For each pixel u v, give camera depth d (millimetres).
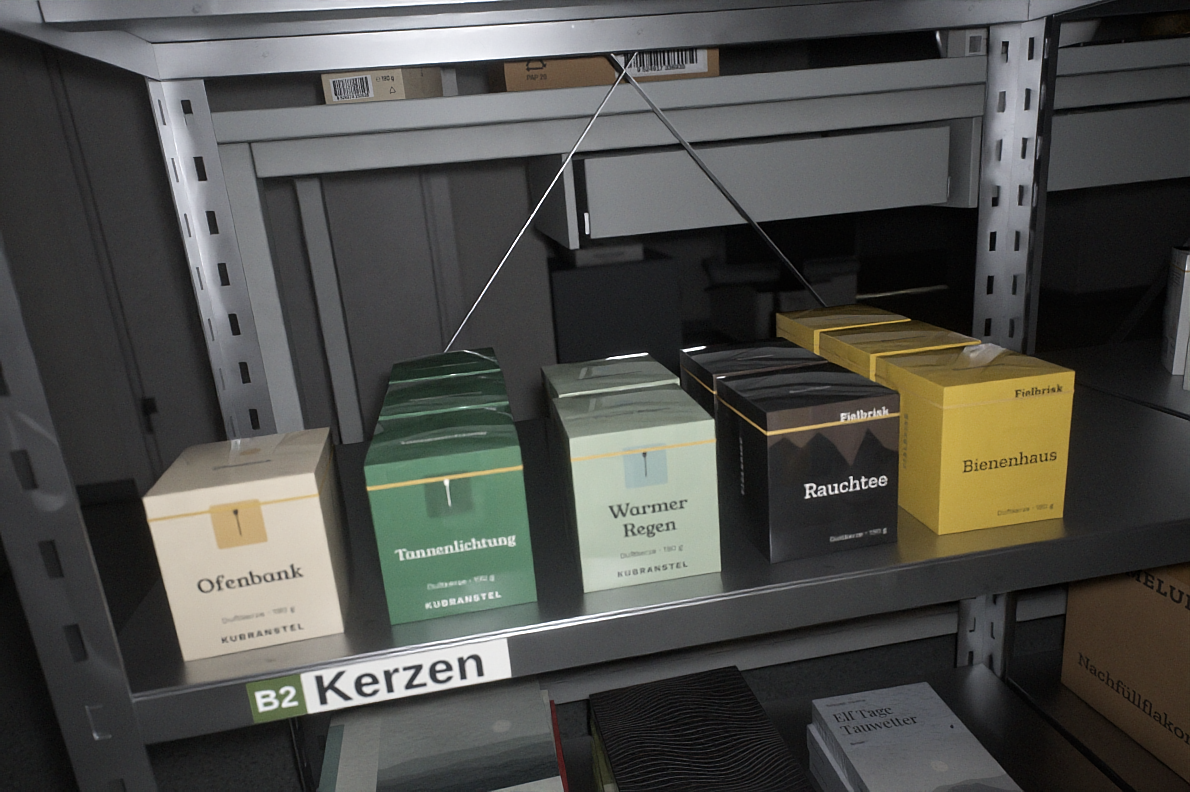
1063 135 1003
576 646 497
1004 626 1039
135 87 2078
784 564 533
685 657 1052
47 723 1361
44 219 2122
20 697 1440
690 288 3816
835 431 518
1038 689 1024
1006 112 888
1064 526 553
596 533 509
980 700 1013
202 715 466
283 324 852
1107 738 936
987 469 546
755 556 547
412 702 863
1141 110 1012
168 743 1282
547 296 2399
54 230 2132
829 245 2488
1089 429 721
